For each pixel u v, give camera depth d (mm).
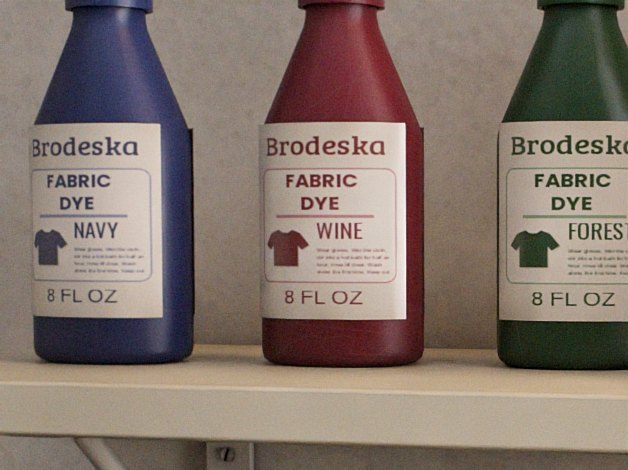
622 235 638
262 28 778
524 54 752
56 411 590
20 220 810
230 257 788
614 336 641
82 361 663
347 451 781
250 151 783
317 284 649
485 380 597
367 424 566
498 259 656
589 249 637
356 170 645
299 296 652
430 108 763
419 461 774
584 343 640
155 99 663
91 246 658
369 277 648
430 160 765
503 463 766
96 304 659
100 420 587
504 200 648
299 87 651
